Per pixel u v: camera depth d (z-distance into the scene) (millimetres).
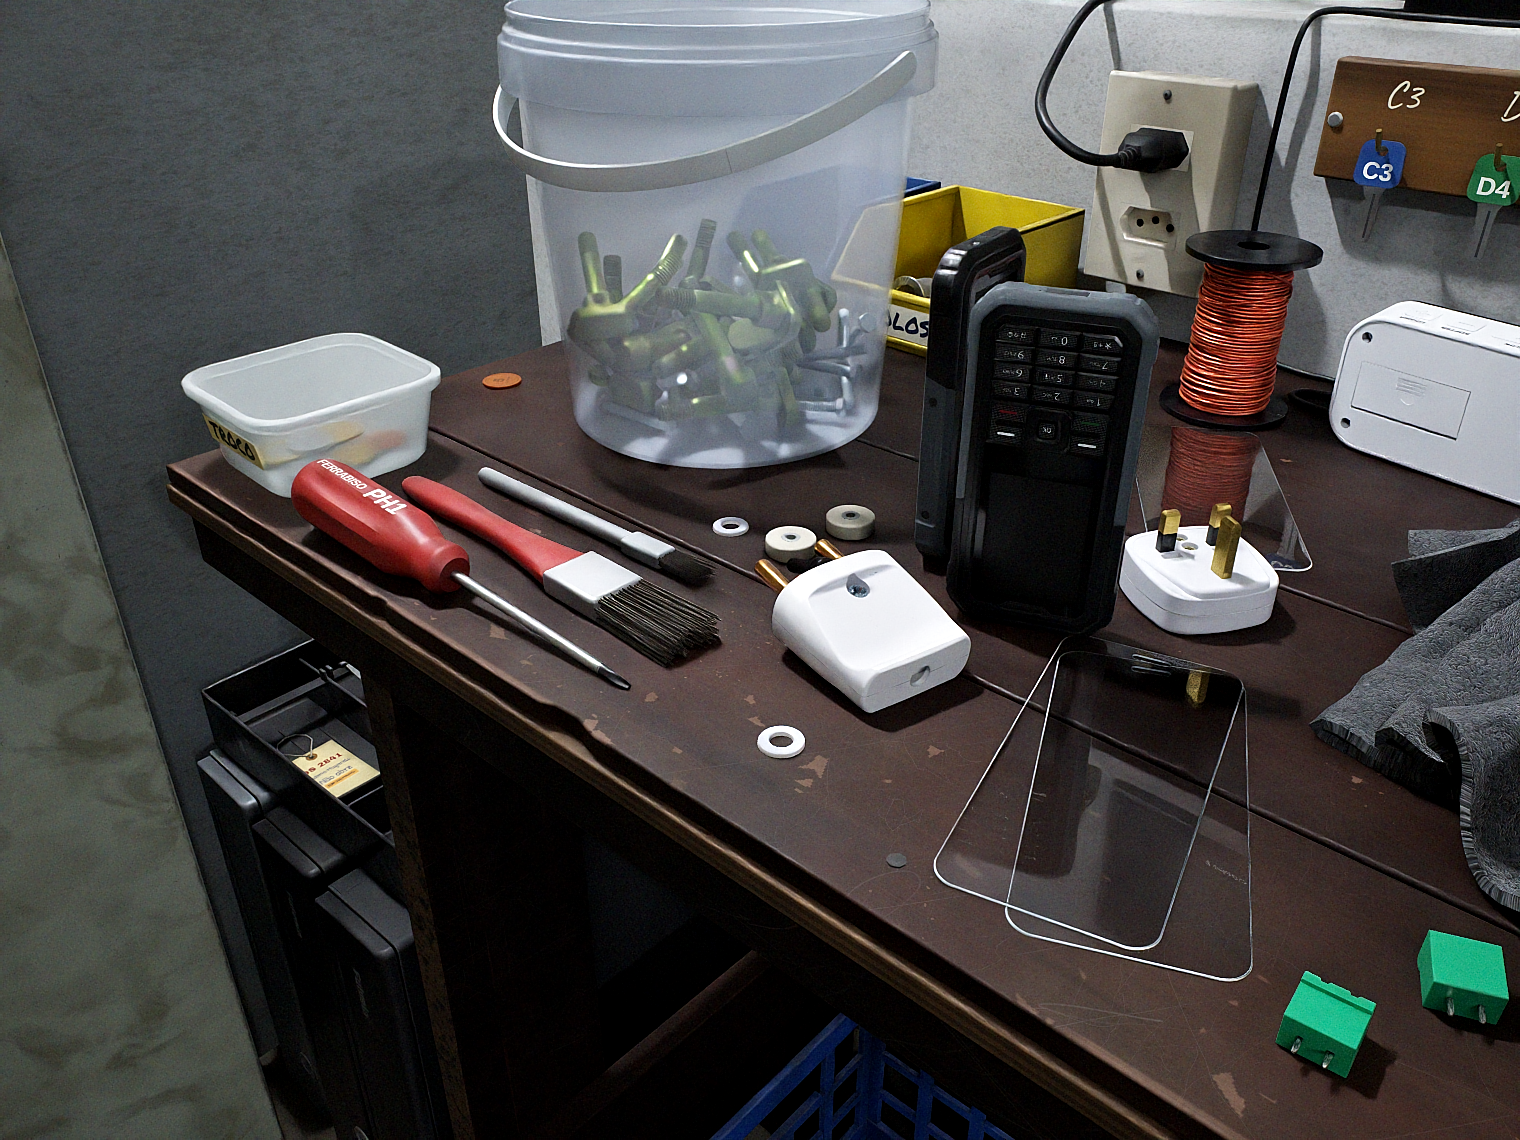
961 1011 330
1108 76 737
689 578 501
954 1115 1219
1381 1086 297
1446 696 396
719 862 386
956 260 455
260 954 1153
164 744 1077
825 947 376
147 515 996
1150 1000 319
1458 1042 308
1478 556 448
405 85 1034
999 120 797
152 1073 849
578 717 427
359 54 995
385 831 968
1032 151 790
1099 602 454
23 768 711
